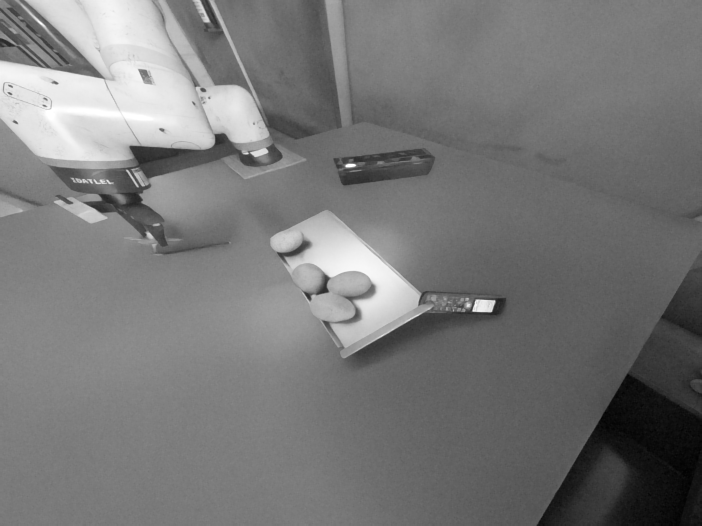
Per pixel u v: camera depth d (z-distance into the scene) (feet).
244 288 1.332
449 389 0.935
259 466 0.793
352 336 1.089
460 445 0.813
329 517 0.706
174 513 0.724
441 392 0.929
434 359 1.019
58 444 0.856
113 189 1.103
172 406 0.929
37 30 16.460
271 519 0.707
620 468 1.687
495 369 0.981
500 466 0.771
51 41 17.066
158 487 0.766
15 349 1.123
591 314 1.141
